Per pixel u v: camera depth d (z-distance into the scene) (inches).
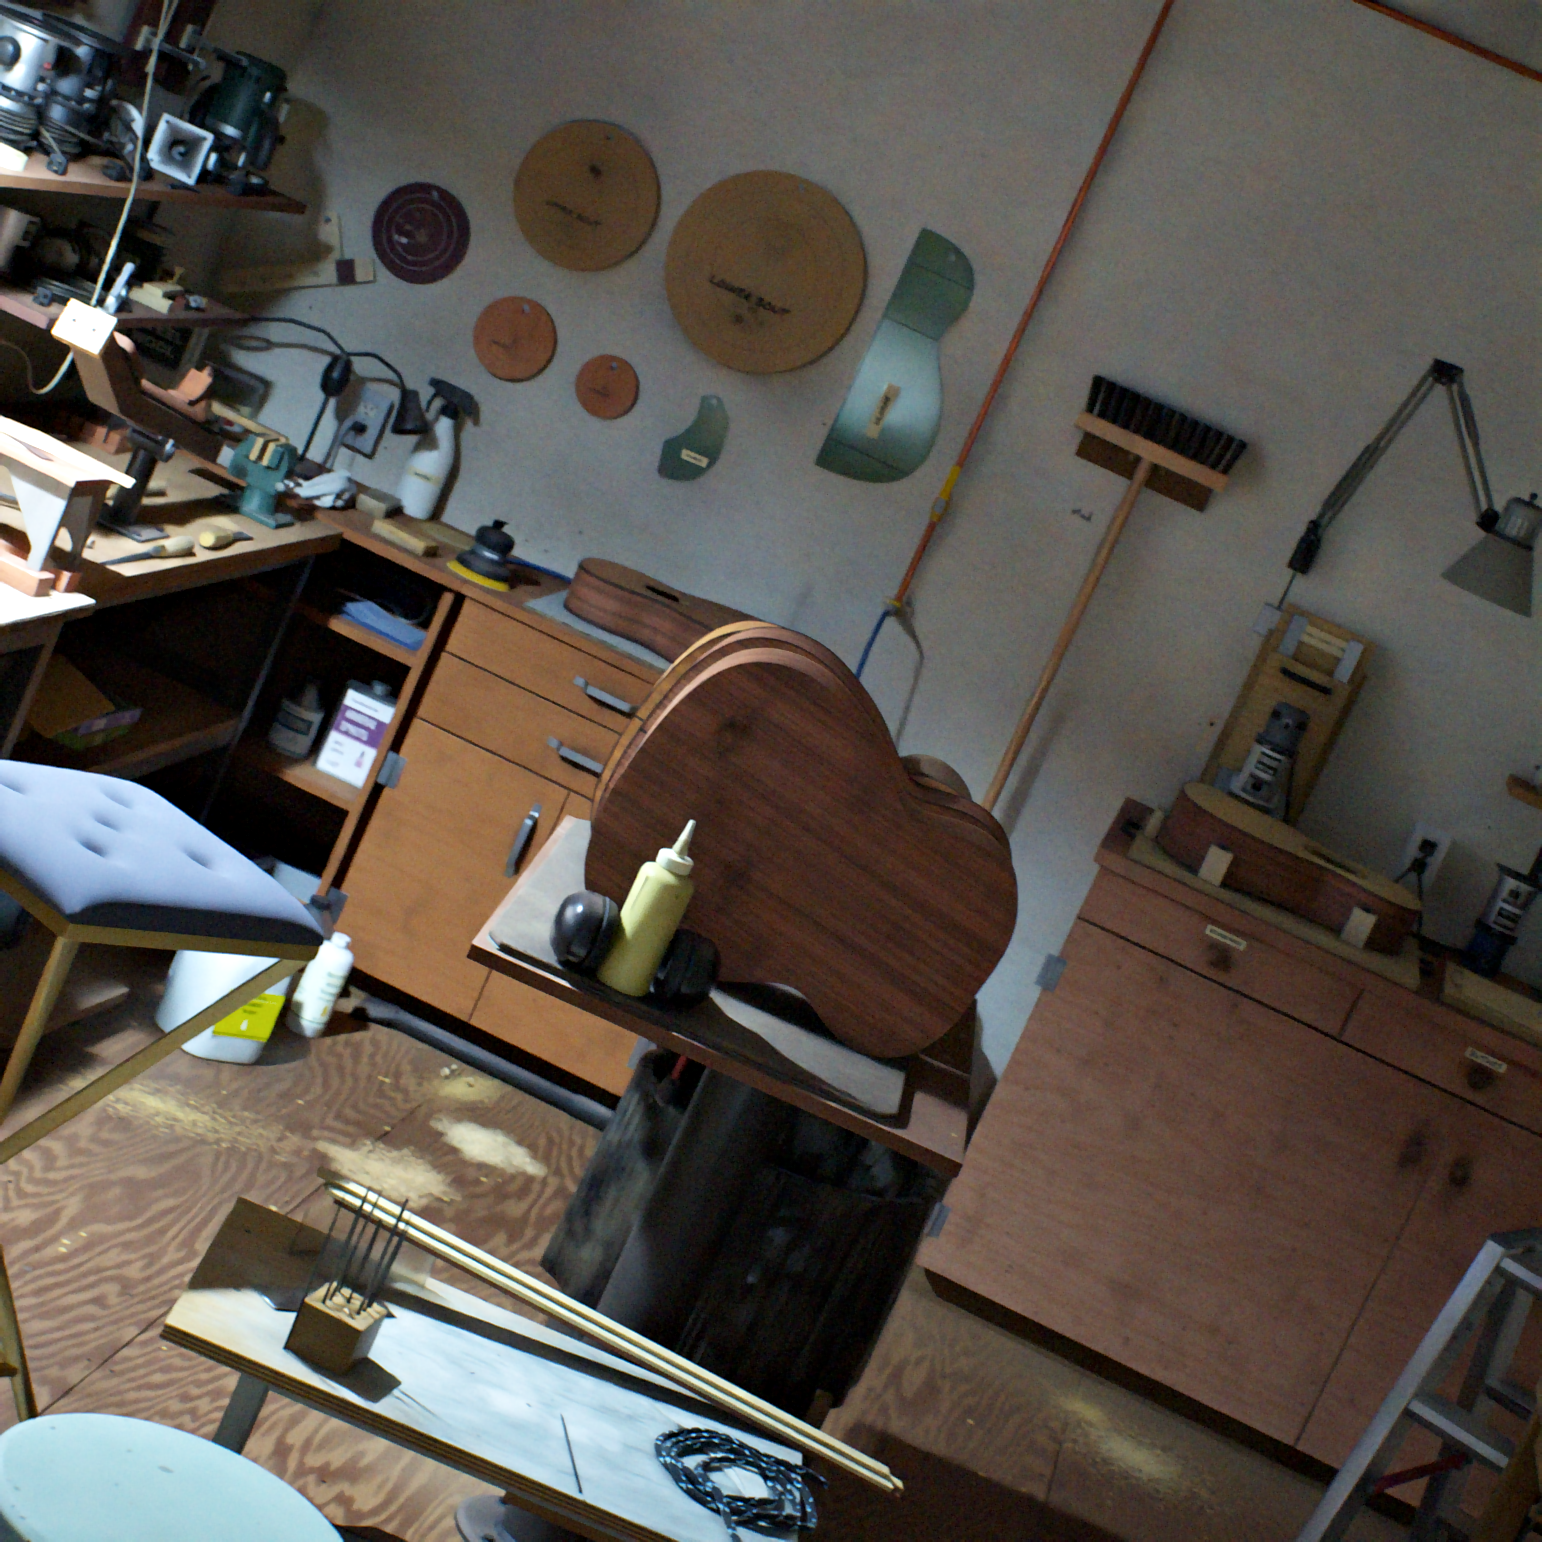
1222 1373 234.05
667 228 257.12
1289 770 248.90
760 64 254.71
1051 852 256.95
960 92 252.42
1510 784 246.30
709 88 255.53
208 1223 198.94
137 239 234.74
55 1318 178.59
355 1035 241.71
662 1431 149.86
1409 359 248.89
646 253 257.58
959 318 254.10
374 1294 143.24
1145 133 250.46
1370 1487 191.87
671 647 244.56
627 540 260.04
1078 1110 233.91
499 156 258.73
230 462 232.06
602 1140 184.60
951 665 256.81
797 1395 181.44
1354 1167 231.11
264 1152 213.22
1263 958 230.73
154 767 226.63
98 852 149.08
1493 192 246.72
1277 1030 231.06
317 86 260.56
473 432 261.22
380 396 260.26
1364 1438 191.36
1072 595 254.75
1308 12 247.64
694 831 163.78
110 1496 123.31
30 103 197.24
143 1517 122.89
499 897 244.13
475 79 258.45
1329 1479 236.34
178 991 225.19
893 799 163.25
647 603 245.58
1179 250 250.89
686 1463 147.68
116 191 208.24
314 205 261.54
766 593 258.64
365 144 260.39
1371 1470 191.70
